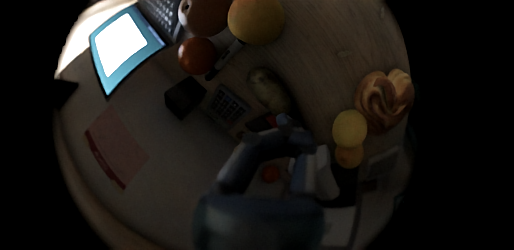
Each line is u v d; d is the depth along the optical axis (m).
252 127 0.297
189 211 0.209
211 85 0.267
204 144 0.325
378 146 0.110
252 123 0.286
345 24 0.062
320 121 0.185
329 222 0.205
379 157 0.107
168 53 0.257
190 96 0.252
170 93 0.224
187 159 0.276
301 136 0.071
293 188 0.051
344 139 0.114
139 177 0.174
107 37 0.093
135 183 0.159
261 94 0.155
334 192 0.225
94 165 0.087
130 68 0.151
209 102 0.294
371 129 0.091
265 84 0.146
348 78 0.108
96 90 0.137
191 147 0.297
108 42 0.100
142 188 0.166
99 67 0.097
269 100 0.151
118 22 0.102
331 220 0.206
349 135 0.106
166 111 0.288
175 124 0.293
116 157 0.149
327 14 0.069
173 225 0.160
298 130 0.076
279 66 0.162
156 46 0.181
